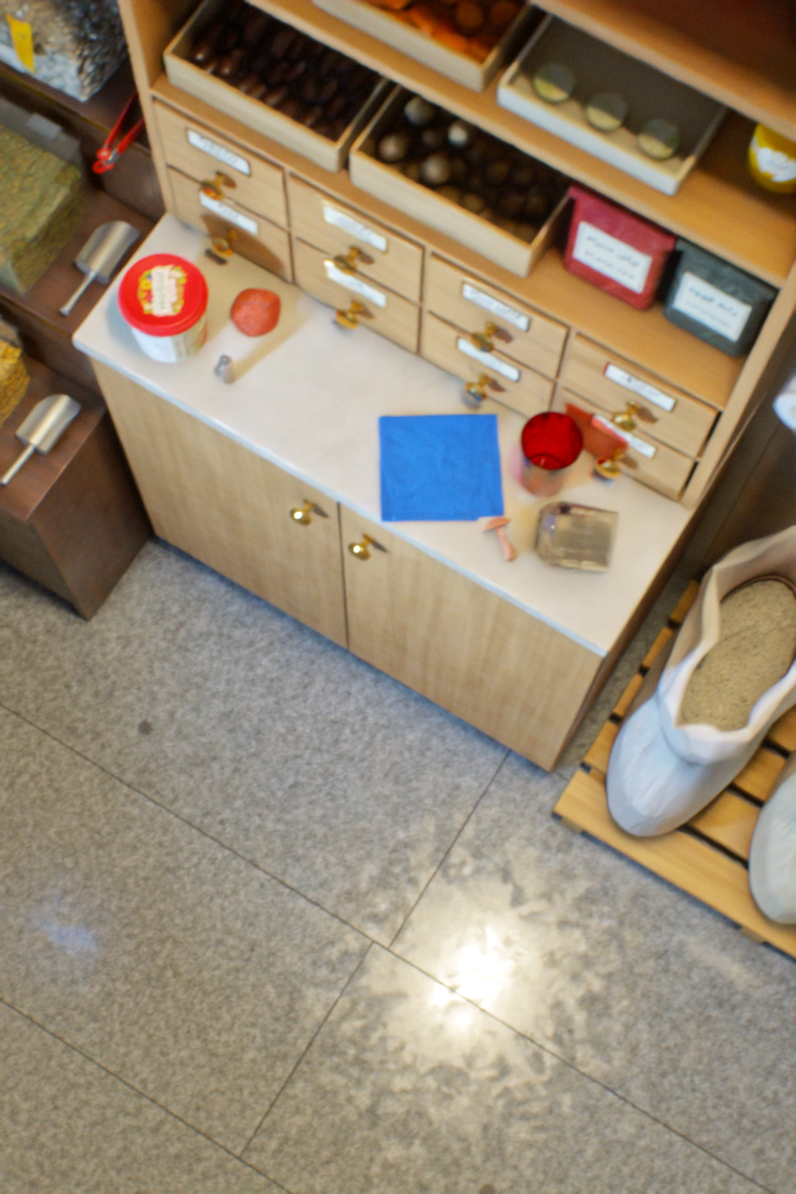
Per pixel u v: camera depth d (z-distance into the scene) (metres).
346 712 3.004
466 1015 2.848
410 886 2.912
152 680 3.020
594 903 2.905
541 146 1.657
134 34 1.924
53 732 2.991
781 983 2.866
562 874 2.920
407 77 1.681
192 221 2.276
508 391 2.174
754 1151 2.785
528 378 2.108
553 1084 2.815
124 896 2.905
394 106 1.963
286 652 3.037
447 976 2.867
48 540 2.651
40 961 2.871
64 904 2.900
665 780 2.542
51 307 2.399
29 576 3.078
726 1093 2.812
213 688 3.016
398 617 2.584
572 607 2.143
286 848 2.931
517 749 2.877
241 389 2.231
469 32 1.678
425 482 2.188
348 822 2.945
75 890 2.907
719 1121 2.799
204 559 2.970
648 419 2.019
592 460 2.203
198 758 2.978
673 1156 2.782
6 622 3.051
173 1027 2.840
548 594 2.148
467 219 1.902
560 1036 2.838
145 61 1.973
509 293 1.962
